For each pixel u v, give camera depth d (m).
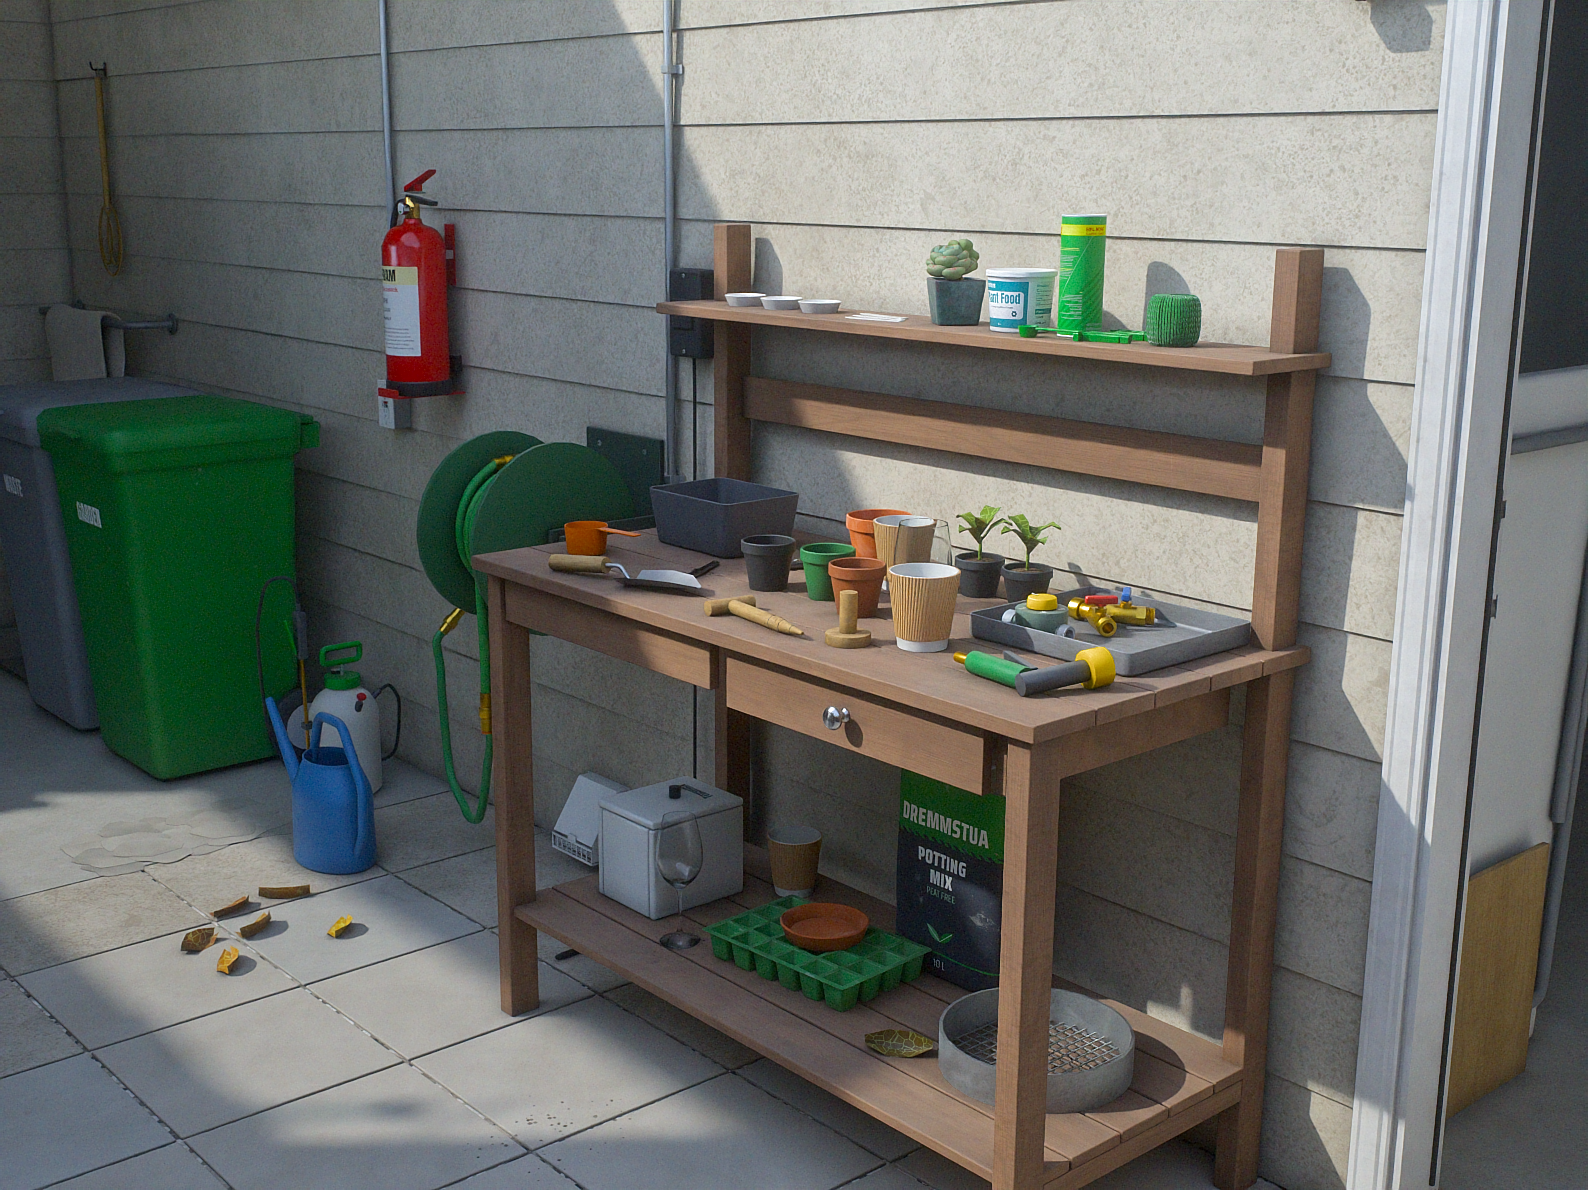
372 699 4.507
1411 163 2.408
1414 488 2.450
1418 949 2.567
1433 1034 2.635
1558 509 2.926
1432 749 2.505
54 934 3.697
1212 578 2.744
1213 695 2.621
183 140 5.261
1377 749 2.571
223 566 4.542
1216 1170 2.800
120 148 5.610
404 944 3.660
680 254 3.602
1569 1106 3.056
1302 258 2.463
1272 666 2.555
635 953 3.117
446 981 3.496
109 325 5.500
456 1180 2.815
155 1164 2.852
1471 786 2.565
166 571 4.447
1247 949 2.694
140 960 3.579
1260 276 2.608
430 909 3.833
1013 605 2.715
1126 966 2.988
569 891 3.381
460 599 3.736
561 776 4.217
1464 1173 2.850
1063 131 2.840
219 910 3.774
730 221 3.476
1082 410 2.888
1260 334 2.619
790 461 3.441
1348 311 2.509
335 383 4.768
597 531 3.174
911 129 3.084
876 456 3.263
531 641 4.226
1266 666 2.545
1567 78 5.618
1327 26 2.471
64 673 4.934
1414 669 2.491
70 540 4.662
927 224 3.080
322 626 5.034
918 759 2.436
